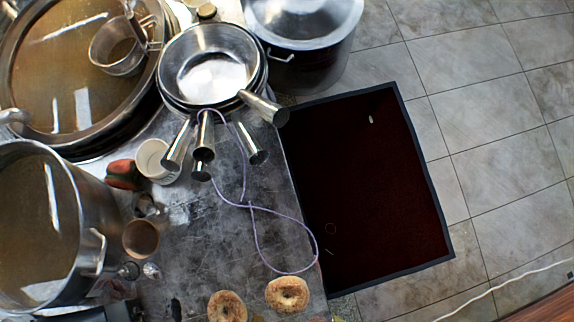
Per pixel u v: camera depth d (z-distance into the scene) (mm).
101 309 856
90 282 829
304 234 981
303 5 1526
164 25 1020
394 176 1848
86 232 768
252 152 854
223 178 1014
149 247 961
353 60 1995
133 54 1053
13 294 794
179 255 966
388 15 2063
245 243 975
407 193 1829
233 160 1025
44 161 875
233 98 921
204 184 1010
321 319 899
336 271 1746
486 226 1793
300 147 1881
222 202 999
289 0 1532
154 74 996
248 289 948
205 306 937
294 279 932
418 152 1876
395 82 1962
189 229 982
